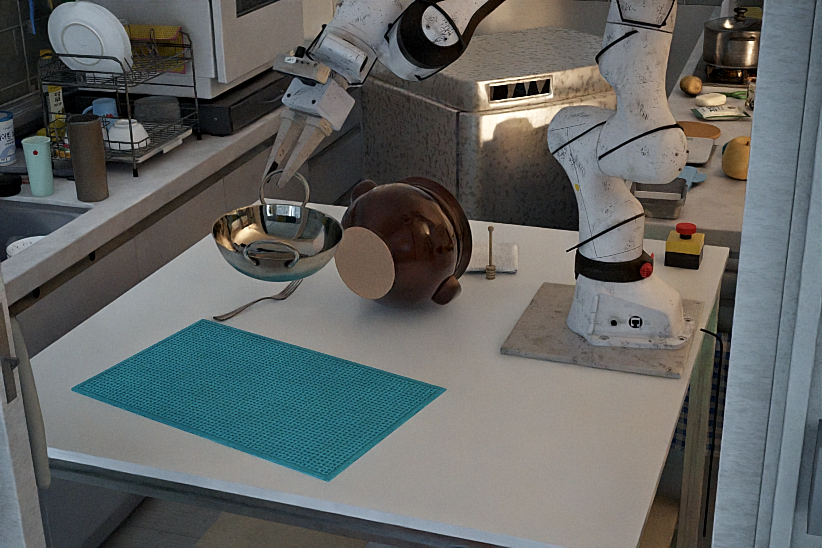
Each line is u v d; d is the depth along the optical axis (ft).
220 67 10.762
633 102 6.342
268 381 6.491
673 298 6.794
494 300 7.463
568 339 6.837
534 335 6.894
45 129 10.666
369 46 5.651
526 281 7.734
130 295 7.635
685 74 12.919
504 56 12.212
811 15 2.811
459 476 5.597
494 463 5.697
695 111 11.342
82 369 6.684
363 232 6.969
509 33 13.292
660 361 6.562
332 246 5.447
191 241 10.390
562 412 6.140
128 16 10.858
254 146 11.247
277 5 11.647
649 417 6.077
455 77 11.412
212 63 10.768
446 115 11.583
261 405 6.243
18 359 4.443
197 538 9.991
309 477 5.611
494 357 6.734
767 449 2.974
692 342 6.848
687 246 7.825
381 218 6.984
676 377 6.448
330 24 5.669
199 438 5.961
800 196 2.715
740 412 3.245
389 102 12.483
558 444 5.848
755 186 3.003
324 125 5.582
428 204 7.059
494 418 6.095
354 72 5.619
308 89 5.613
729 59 12.346
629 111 6.343
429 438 5.923
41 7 11.739
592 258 6.725
